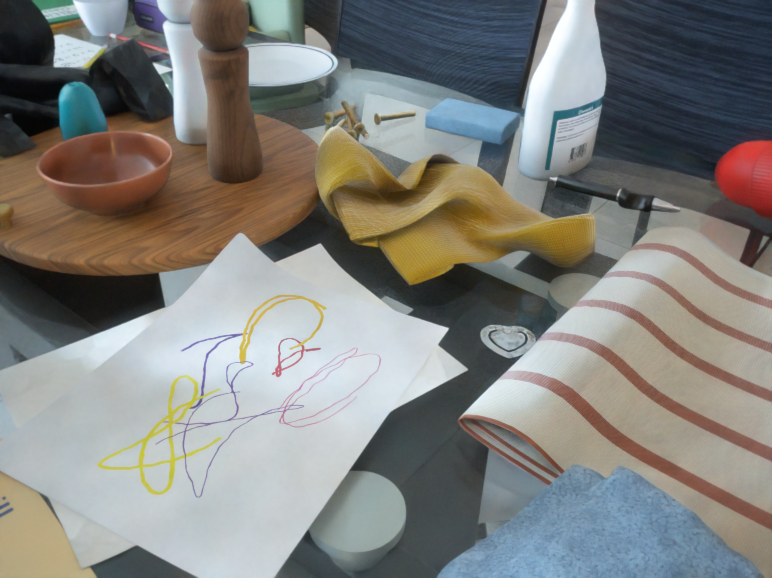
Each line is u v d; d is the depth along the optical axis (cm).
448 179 72.6
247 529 43.8
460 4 134.6
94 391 53.1
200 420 51.1
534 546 39.8
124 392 53.3
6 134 78.3
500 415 48.3
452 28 137.0
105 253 61.9
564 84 76.5
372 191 73.4
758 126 103.7
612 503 41.8
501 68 129.5
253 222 66.7
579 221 67.2
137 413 51.5
